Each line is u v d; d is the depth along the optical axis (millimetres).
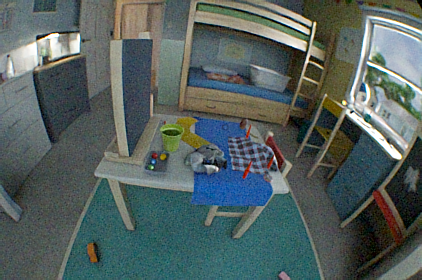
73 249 620
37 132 1010
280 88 2127
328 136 1230
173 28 2361
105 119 1789
